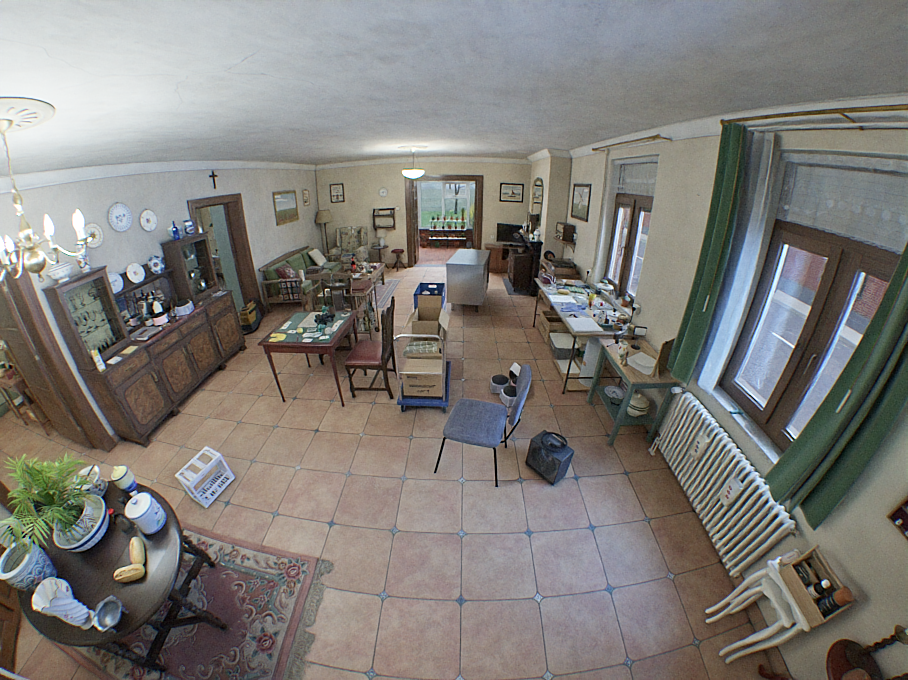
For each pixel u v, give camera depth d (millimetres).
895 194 581
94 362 1769
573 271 4432
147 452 2123
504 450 2509
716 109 1318
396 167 6585
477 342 4202
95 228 1825
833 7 258
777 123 1019
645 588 1391
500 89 1743
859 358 673
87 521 773
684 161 1954
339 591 1440
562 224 4684
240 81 1158
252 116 1835
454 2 745
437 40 1048
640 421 2453
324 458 2369
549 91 1695
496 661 1131
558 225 4927
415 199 7568
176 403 2631
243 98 1416
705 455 1663
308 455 2382
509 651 1175
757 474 1244
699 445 1688
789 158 1048
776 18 408
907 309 461
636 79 1238
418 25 906
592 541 1733
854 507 676
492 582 1538
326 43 971
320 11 717
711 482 1562
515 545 1753
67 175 1389
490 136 3679
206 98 1239
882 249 668
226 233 4506
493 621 1329
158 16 452
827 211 899
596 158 3624
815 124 767
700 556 1492
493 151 5314
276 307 5392
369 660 1112
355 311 3266
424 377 2794
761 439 1365
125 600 634
